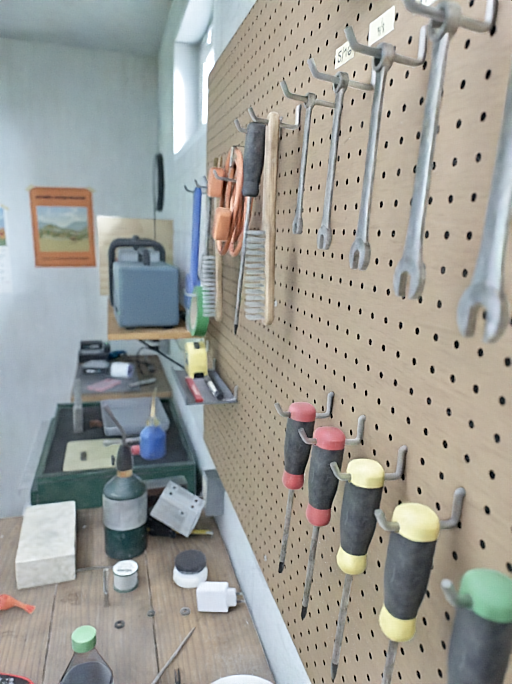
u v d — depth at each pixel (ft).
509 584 0.950
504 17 1.059
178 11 6.034
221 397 3.354
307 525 2.218
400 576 1.183
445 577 1.296
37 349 9.080
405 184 1.424
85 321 9.198
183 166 5.981
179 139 6.726
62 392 9.350
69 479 4.775
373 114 1.317
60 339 9.148
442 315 1.280
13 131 8.289
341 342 1.844
